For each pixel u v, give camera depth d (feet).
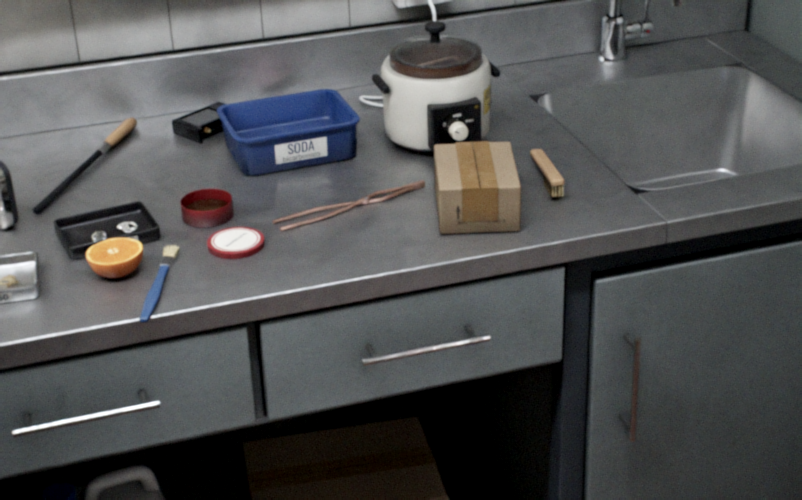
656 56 7.868
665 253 6.217
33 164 6.783
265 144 6.506
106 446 5.665
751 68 7.661
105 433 5.635
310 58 7.420
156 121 7.230
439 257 5.808
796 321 6.588
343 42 7.438
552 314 6.085
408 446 7.262
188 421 5.736
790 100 7.297
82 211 6.302
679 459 6.761
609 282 6.129
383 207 6.248
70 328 5.383
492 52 7.750
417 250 5.870
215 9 7.203
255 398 5.861
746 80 7.676
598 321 6.210
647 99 7.635
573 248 5.941
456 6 7.628
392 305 5.795
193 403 5.704
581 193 6.315
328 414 8.380
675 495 6.864
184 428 5.746
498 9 7.747
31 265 5.826
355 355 5.851
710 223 6.114
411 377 5.998
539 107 7.248
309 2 7.348
